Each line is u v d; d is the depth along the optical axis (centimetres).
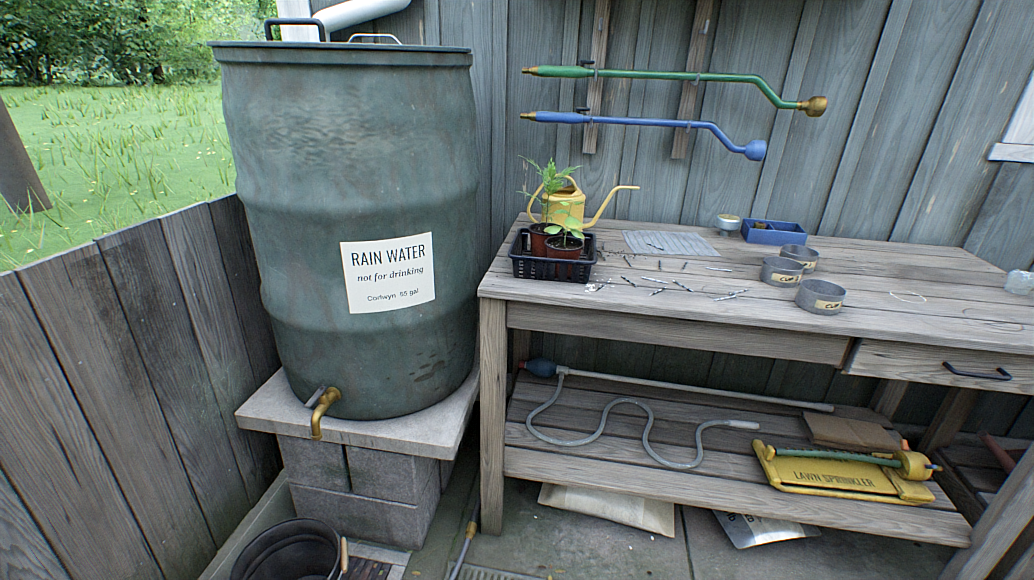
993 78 119.3
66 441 87.7
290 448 127.2
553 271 106.1
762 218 143.7
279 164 92.3
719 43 126.0
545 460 135.2
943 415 147.9
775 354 100.7
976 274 117.5
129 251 96.4
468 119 106.9
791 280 106.2
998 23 114.3
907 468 125.1
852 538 143.8
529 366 168.6
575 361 179.2
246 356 134.6
